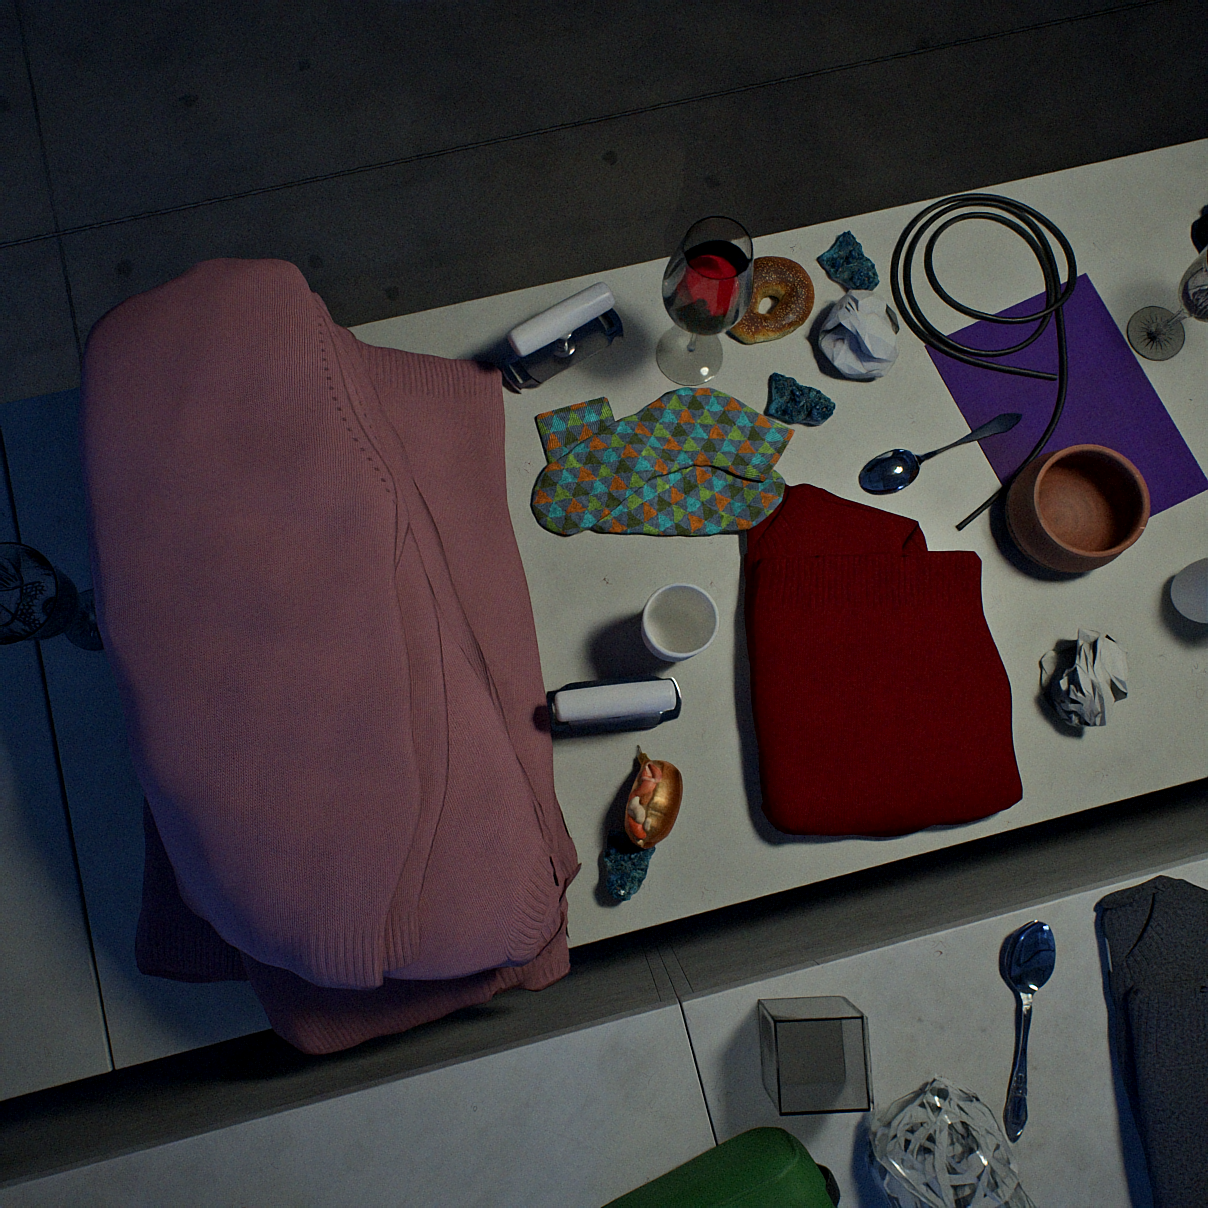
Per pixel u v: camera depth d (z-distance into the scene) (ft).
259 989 3.120
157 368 2.841
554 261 6.490
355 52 6.672
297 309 2.906
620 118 6.662
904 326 3.693
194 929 3.204
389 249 6.465
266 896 2.662
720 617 3.502
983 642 3.364
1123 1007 2.971
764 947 3.479
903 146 6.699
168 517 2.770
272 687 2.691
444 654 2.875
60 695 3.386
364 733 2.688
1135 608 3.557
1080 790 3.450
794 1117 2.946
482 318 3.643
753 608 3.397
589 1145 2.916
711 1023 2.979
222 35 6.659
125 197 6.460
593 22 6.765
